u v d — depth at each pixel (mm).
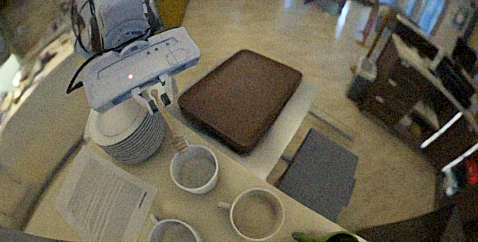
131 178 316
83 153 342
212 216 282
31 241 56
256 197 289
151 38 235
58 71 841
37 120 791
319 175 604
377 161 1240
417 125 1276
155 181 317
